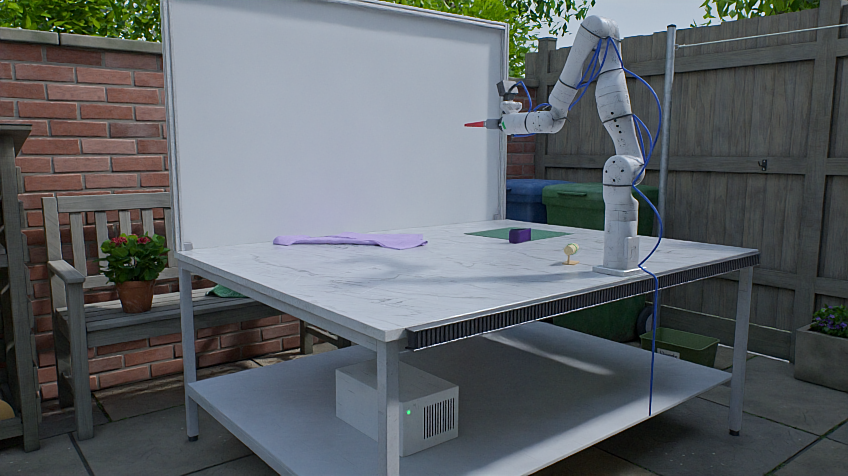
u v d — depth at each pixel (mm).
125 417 2578
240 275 1845
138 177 2882
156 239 2604
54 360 2750
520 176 4415
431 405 1818
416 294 1608
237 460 2227
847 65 2960
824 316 2915
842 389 2864
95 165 2765
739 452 2292
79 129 2712
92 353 2841
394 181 2874
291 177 2551
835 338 2863
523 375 2417
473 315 1418
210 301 2733
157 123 2906
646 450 2306
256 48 2401
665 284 1892
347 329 1419
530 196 3667
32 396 2269
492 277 1822
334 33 2601
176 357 3077
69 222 2729
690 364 2542
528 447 1834
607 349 2731
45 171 2653
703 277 2039
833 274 3082
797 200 3182
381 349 1320
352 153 2719
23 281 2213
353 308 1466
